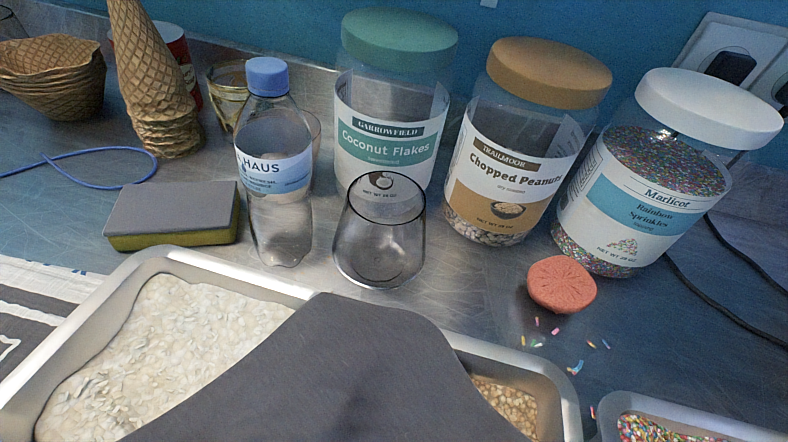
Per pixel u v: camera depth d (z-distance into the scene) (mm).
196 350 291
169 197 388
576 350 359
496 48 340
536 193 376
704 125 296
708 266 464
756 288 448
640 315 398
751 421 332
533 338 362
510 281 408
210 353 294
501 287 400
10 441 214
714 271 459
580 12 439
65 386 247
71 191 418
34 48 494
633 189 350
